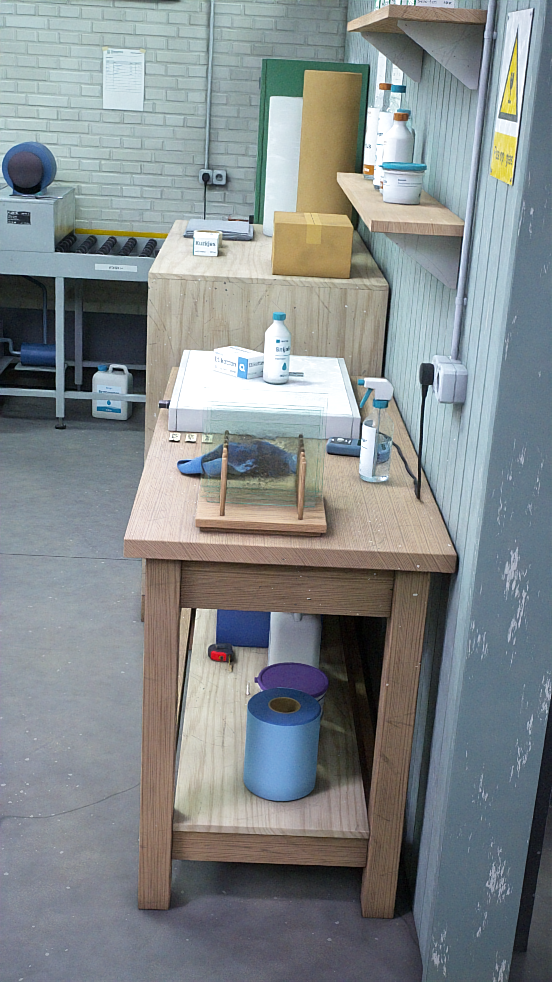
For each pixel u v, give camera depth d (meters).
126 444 5.833
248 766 2.719
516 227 1.953
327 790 2.754
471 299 2.358
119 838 2.899
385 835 2.604
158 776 2.548
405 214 2.515
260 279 3.638
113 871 2.781
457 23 2.349
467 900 2.371
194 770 2.800
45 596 4.159
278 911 2.682
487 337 2.186
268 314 3.674
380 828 2.598
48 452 5.650
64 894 2.695
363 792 2.754
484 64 2.259
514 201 2.018
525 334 1.993
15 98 6.230
